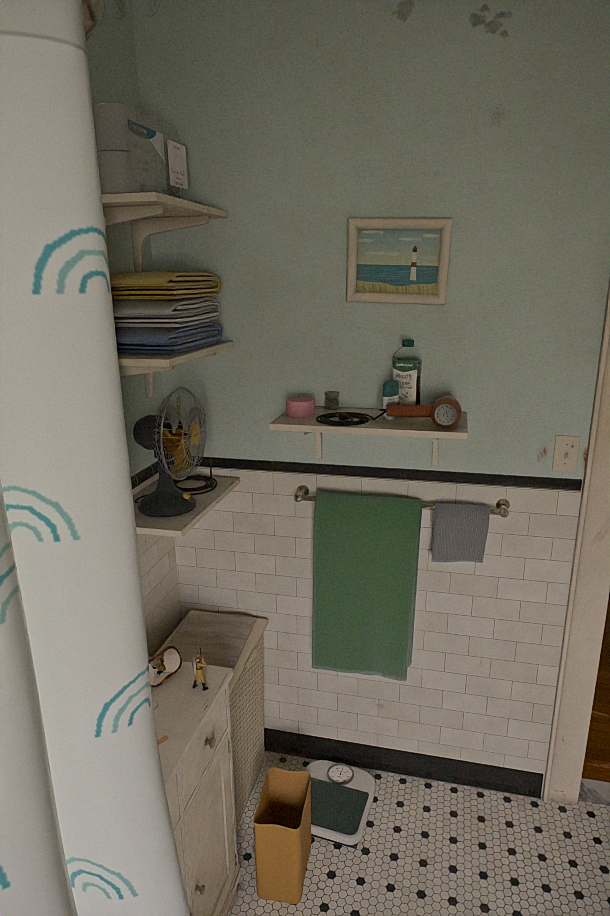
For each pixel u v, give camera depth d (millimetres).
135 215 1545
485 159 1696
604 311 1735
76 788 423
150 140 1562
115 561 385
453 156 1713
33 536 368
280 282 1929
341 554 2010
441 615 2130
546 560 1984
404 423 1762
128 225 1852
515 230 1730
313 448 2063
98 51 1652
